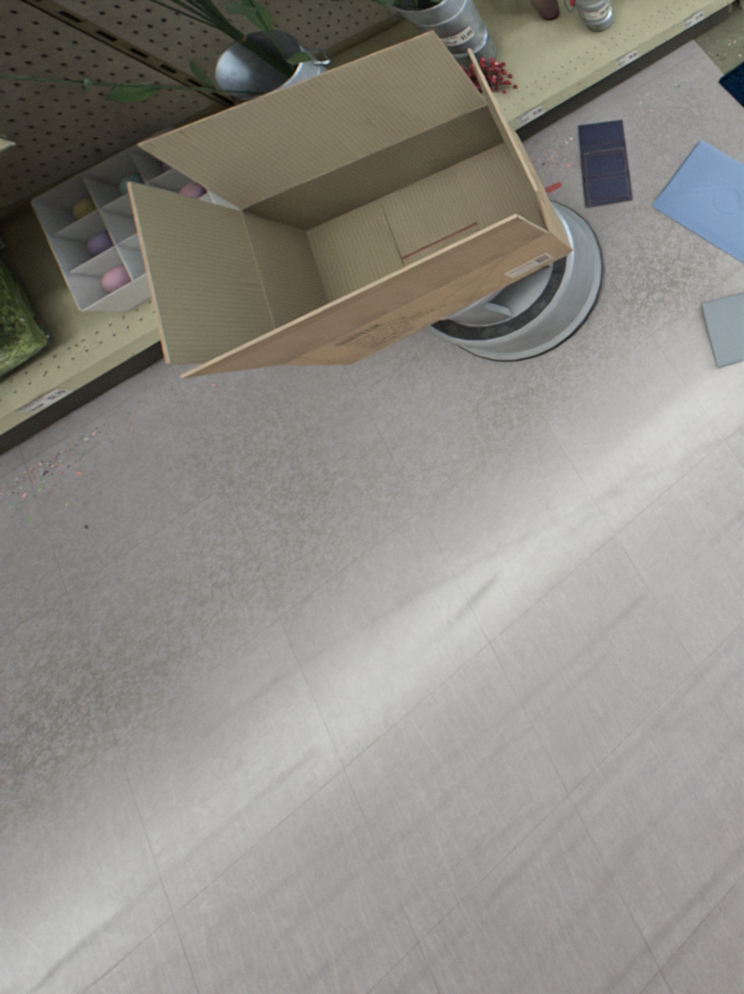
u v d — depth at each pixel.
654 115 1.312
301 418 1.032
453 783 0.861
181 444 1.005
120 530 0.953
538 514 0.999
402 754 0.869
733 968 0.806
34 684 0.873
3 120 0.864
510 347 1.002
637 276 1.169
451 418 1.048
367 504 0.989
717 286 1.171
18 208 0.982
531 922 0.811
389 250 0.801
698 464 1.045
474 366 1.084
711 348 1.124
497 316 0.913
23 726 0.854
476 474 1.016
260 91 0.936
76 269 0.902
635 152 1.273
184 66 0.973
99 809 0.826
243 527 0.965
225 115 0.616
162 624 0.910
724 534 1.006
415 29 1.182
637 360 1.107
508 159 0.863
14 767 0.837
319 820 0.836
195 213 0.626
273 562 0.949
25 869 0.799
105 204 0.956
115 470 0.984
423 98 0.718
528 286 0.975
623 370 1.098
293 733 0.870
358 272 0.786
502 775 0.867
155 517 0.963
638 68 1.335
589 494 1.016
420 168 0.820
